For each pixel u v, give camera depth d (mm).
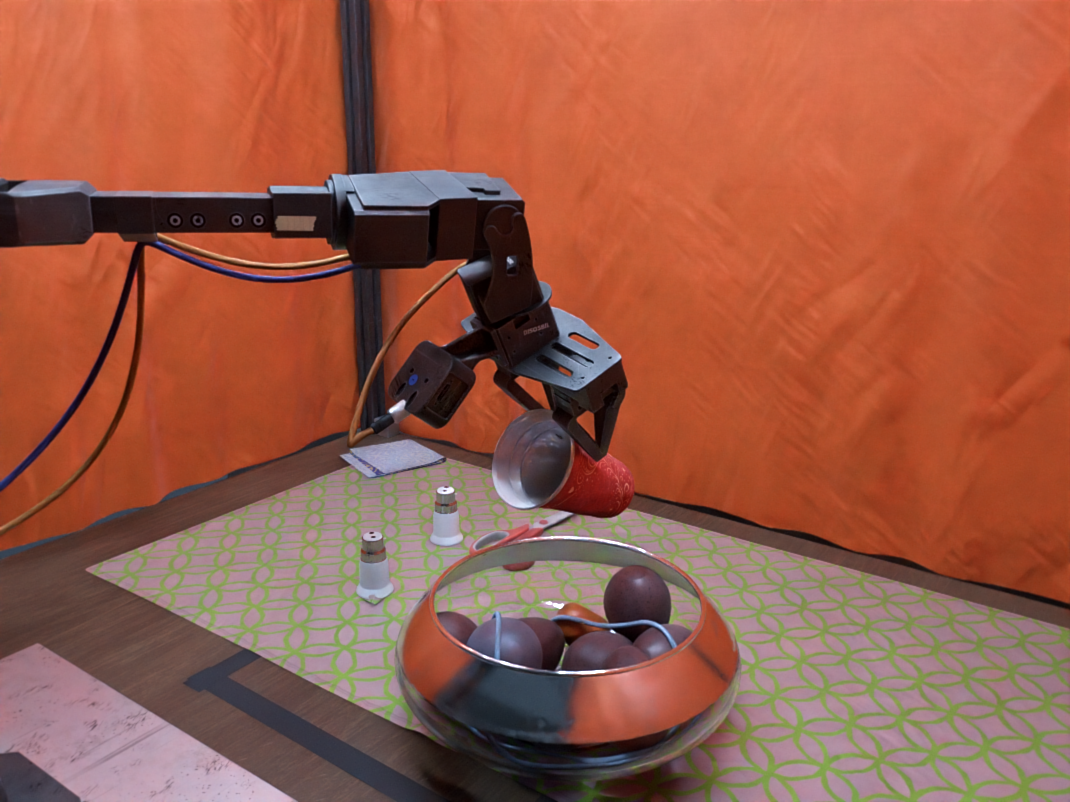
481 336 626
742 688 806
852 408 1037
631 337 1180
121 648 857
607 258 1178
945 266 952
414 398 606
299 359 1356
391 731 745
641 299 1158
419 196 547
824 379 1058
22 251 993
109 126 1047
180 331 1179
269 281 626
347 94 1309
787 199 1023
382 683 807
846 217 998
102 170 1047
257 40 1192
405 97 1296
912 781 694
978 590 984
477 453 1504
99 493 1127
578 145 1172
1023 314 914
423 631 700
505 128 1227
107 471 1133
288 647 860
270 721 755
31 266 1003
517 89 1197
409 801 668
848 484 1060
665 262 1129
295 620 906
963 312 946
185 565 1016
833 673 830
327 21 1279
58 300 1041
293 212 533
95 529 1104
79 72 1009
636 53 1085
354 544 1071
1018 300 912
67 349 1060
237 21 1158
